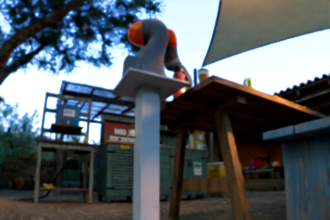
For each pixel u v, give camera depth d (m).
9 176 6.704
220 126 1.294
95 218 1.600
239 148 12.419
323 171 0.793
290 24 2.967
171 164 3.621
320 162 0.807
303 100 4.032
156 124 1.183
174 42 1.687
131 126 3.888
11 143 10.987
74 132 3.418
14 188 6.724
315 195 0.808
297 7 2.617
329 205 0.757
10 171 6.745
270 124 1.821
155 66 1.186
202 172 3.922
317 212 0.791
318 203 0.793
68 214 1.752
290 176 0.908
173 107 1.418
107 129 3.649
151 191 1.102
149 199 1.089
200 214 1.870
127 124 3.858
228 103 1.237
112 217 1.680
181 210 2.190
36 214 1.633
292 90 6.423
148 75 1.094
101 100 5.808
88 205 2.598
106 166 3.114
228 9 2.875
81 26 3.426
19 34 2.562
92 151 3.053
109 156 3.123
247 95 1.222
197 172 3.865
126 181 3.194
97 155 3.239
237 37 3.453
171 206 1.653
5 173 6.651
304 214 0.834
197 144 4.435
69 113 3.186
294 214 0.870
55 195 4.514
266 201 2.969
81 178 7.947
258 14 2.872
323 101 4.022
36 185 2.609
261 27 3.131
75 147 2.946
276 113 1.536
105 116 3.736
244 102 1.209
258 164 8.222
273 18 2.900
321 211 0.779
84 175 3.364
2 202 2.369
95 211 2.030
